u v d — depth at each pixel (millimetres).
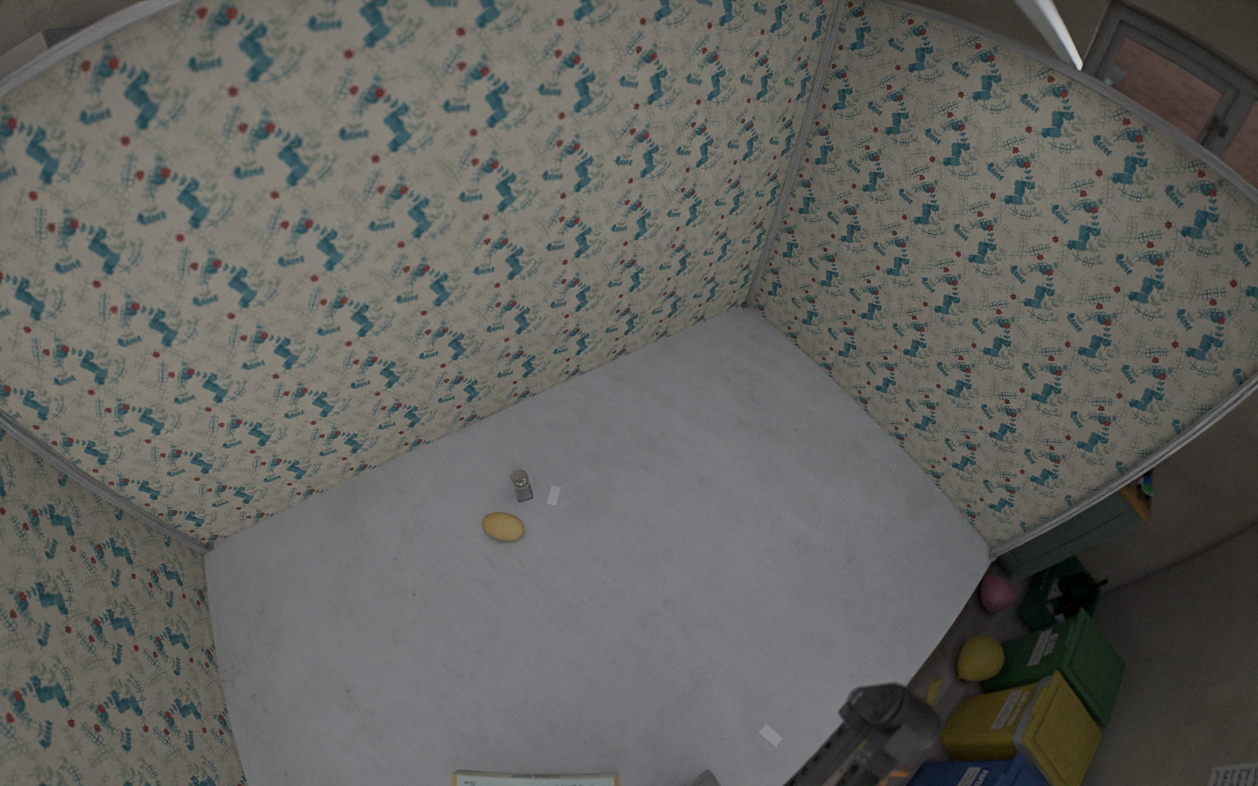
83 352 410
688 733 675
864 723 437
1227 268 246
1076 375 577
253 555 848
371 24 392
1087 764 582
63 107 221
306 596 805
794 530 943
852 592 840
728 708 703
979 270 710
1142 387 447
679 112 742
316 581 830
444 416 1036
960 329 806
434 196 630
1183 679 490
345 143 491
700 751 652
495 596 845
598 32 548
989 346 751
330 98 434
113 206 337
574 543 926
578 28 530
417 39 437
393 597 827
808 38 721
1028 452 725
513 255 807
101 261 365
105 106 259
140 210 367
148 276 427
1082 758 598
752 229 1156
